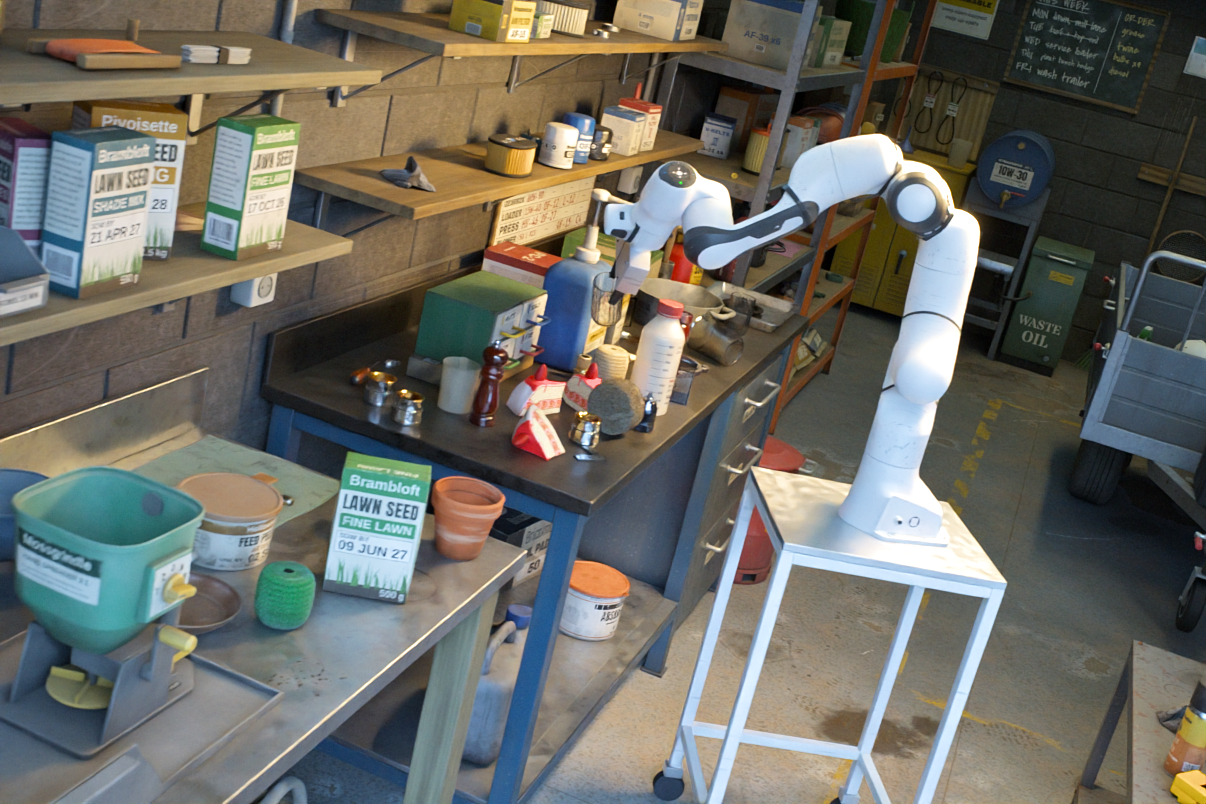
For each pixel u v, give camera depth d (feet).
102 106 5.910
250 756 5.289
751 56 14.217
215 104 7.366
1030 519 18.377
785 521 8.980
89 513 5.306
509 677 9.092
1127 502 19.991
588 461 8.626
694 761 9.931
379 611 6.528
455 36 8.185
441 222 10.413
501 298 9.428
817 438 19.513
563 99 11.927
